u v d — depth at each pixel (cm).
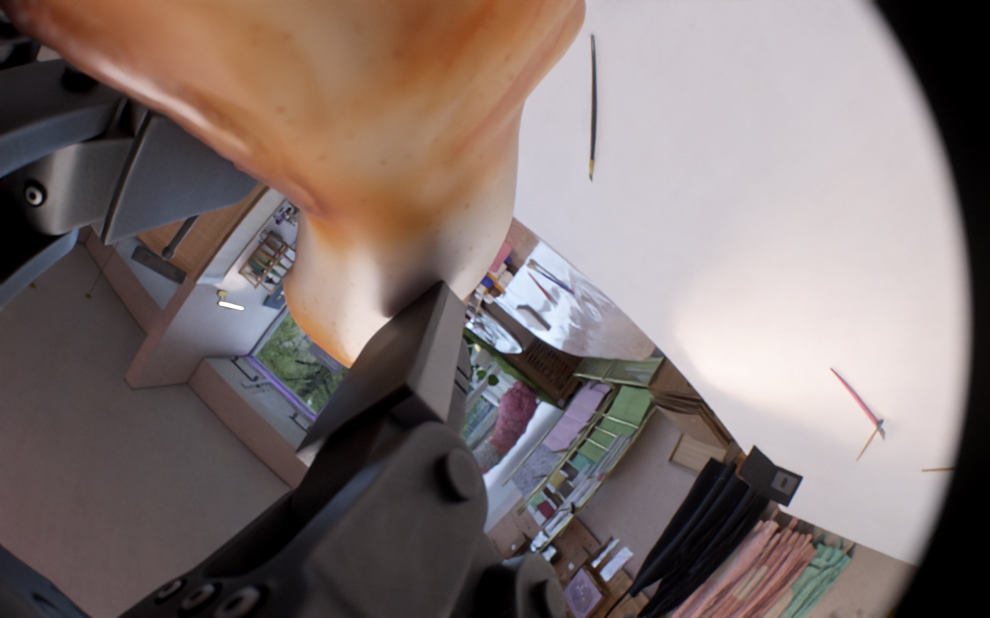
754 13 8.5
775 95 12.6
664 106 24.6
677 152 28.0
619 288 62.9
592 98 30.9
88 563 131.3
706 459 153.2
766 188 20.4
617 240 51.3
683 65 18.8
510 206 6.8
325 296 8.0
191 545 215.8
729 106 18.0
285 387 558.2
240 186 6.5
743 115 17.3
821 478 31.9
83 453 199.8
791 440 39.1
